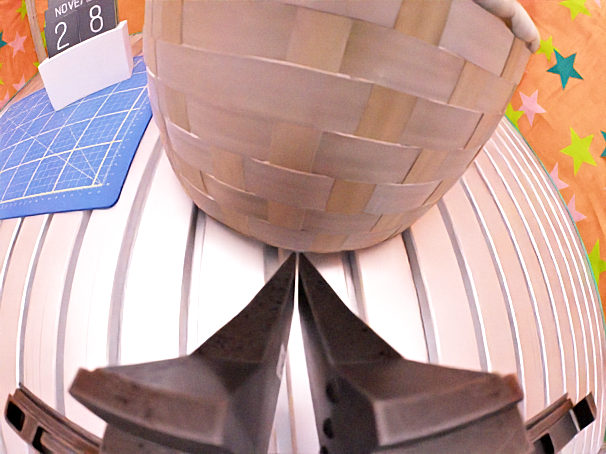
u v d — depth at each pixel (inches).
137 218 6.00
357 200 3.66
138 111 7.46
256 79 2.21
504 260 6.71
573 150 8.96
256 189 3.72
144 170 6.28
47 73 5.37
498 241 7.09
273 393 2.37
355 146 2.76
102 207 5.37
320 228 4.39
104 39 6.26
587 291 6.97
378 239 5.30
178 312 4.62
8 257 3.93
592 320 6.04
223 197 4.24
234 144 3.05
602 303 6.49
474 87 2.12
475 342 5.14
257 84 2.26
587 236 8.40
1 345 2.57
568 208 10.09
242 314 2.37
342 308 2.54
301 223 4.29
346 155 2.89
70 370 3.26
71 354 3.47
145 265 4.96
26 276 3.88
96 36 5.92
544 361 4.95
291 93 2.27
